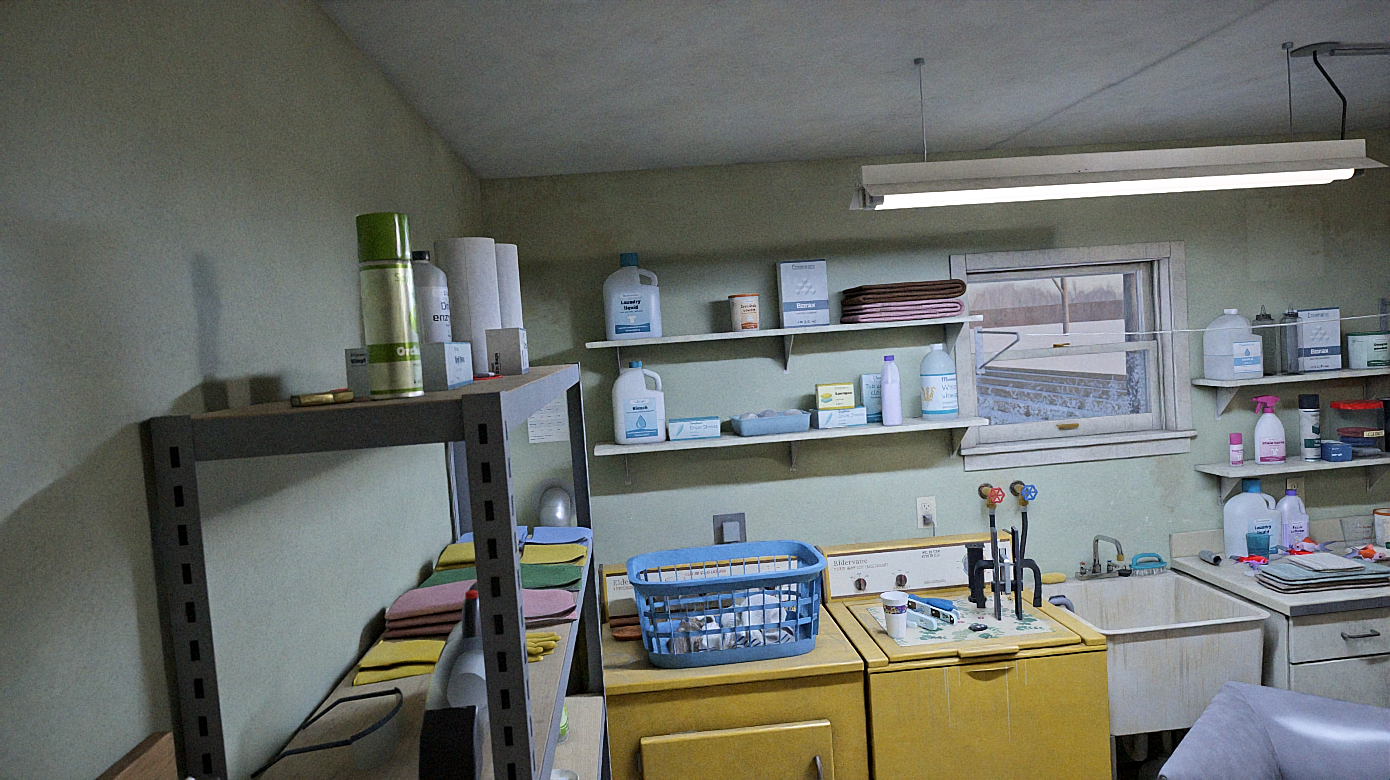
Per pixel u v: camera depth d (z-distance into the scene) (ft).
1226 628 9.006
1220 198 10.780
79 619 2.440
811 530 10.619
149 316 2.924
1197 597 10.169
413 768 3.346
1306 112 9.584
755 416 9.935
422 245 7.037
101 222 2.686
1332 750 7.667
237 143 3.708
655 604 9.105
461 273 5.968
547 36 5.670
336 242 4.916
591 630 7.558
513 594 2.911
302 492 4.151
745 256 10.417
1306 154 6.853
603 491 10.428
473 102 7.041
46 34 2.477
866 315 9.651
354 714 3.900
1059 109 8.694
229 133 3.637
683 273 10.377
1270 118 9.784
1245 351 10.279
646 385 10.407
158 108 3.075
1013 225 10.619
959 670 8.128
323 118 4.841
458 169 8.884
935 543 10.025
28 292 2.330
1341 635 9.026
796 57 6.474
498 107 7.239
